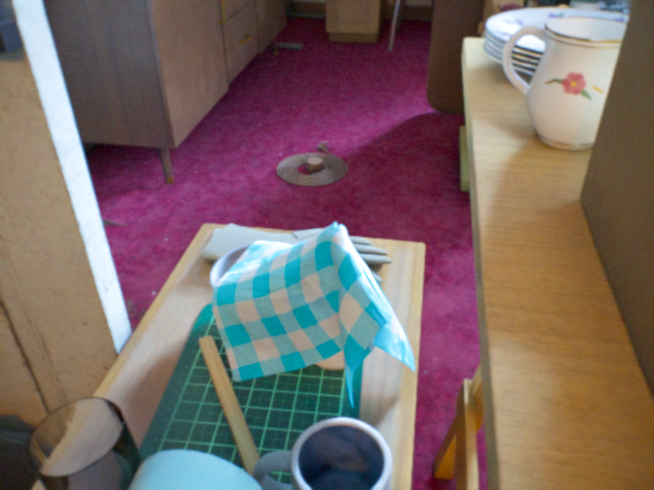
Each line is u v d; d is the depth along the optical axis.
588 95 0.415
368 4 3.221
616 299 0.303
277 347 0.676
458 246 1.671
